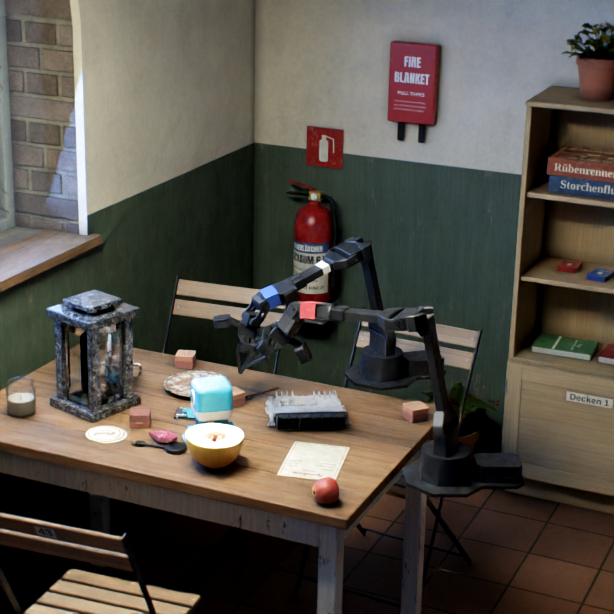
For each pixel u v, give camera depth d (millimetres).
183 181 5090
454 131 5228
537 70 5039
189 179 5129
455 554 4727
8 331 4235
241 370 4039
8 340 4242
